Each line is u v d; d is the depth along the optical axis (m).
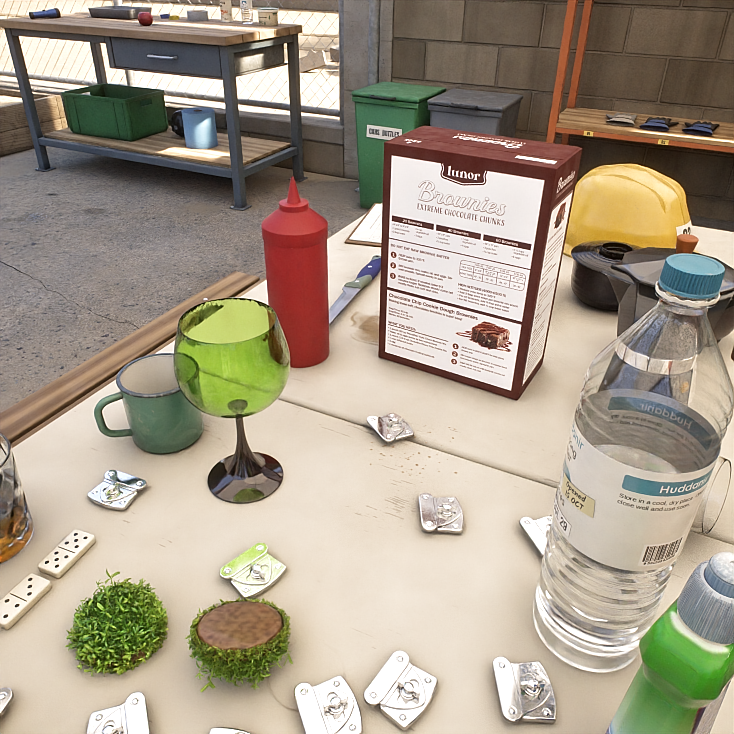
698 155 3.160
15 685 0.490
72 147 3.967
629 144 3.279
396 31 3.528
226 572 0.568
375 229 1.275
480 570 0.584
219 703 0.479
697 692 0.310
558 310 1.008
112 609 0.514
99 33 3.440
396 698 0.476
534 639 0.526
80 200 3.694
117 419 0.765
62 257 3.018
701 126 2.815
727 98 2.999
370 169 3.486
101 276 2.849
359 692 0.488
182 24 3.585
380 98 3.203
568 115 3.076
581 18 3.111
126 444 0.727
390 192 0.760
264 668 0.503
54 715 0.471
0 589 0.562
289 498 0.658
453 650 0.518
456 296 0.779
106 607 0.513
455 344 0.812
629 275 0.668
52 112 4.689
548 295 0.786
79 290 2.732
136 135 3.957
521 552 0.602
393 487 0.673
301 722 0.468
